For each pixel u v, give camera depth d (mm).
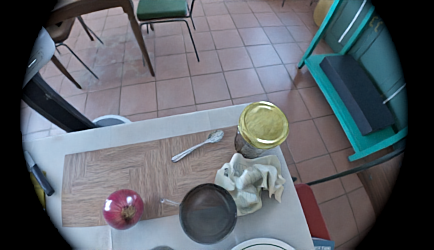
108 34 1730
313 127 1284
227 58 1597
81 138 399
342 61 1304
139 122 427
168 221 326
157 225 321
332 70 1272
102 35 1722
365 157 1175
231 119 441
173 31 1765
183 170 375
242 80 1476
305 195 624
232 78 1483
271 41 1749
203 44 1679
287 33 1836
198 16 1916
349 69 1264
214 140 408
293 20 1976
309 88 1466
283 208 344
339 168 1133
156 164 378
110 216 261
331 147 1208
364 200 1022
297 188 637
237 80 1474
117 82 1418
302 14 2063
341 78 1210
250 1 2139
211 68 1529
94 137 402
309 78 1524
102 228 309
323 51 1725
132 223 277
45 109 604
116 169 368
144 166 375
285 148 1194
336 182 1086
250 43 1714
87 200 332
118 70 1483
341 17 1479
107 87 1390
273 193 352
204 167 380
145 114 1282
